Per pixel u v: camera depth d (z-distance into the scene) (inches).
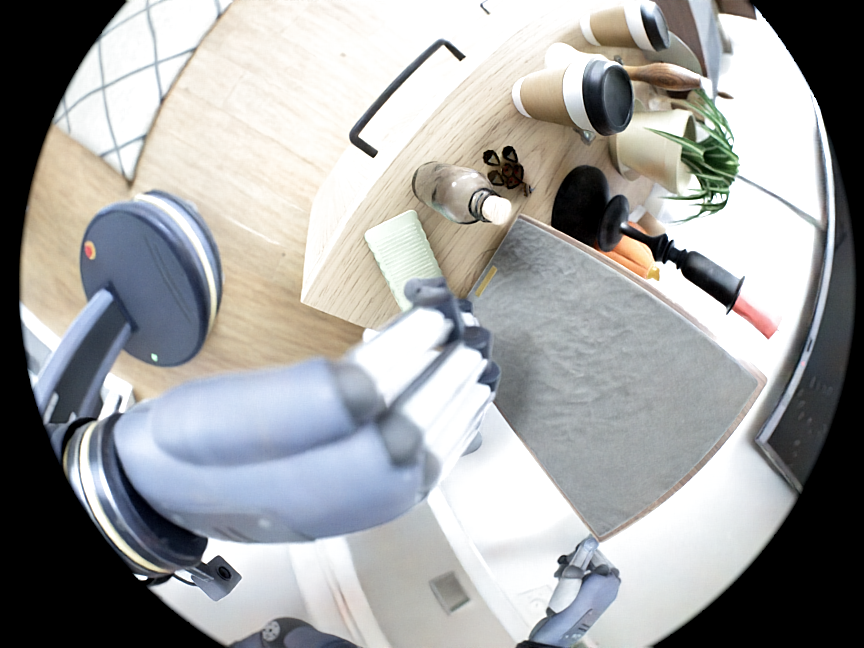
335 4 14.92
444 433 2.93
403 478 1.98
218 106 15.92
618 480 4.11
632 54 8.06
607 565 3.51
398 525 50.58
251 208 24.20
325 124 23.52
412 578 34.51
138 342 14.04
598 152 10.91
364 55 20.53
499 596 9.17
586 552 4.43
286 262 29.69
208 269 19.11
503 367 8.50
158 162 14.44
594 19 5.46
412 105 9.66
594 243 14.39
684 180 9.46
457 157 8.23
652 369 4.67
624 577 5.21
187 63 10.32
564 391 6.49
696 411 3.28
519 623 6.16
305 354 37.95
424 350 2.43
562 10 5.75
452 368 3.04
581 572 3.73
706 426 2.89
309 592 15.95
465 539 14.67
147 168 13.70
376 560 36.16
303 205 27.31
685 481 2.76
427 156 7.80
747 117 7.31
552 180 10.54
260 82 17.09
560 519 11.61
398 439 2.05
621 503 3.68
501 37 6.58
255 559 16.59
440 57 13.52
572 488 4.96
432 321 2.72
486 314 9.89
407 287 4.21
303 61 18.03
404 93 14.18
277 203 25.59
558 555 9.71
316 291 8.49
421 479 2.25
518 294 8.98
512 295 9.18
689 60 4.46
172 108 12.34
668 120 7.04
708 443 2.64
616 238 10.33
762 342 6.22
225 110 16.68
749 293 4.21
